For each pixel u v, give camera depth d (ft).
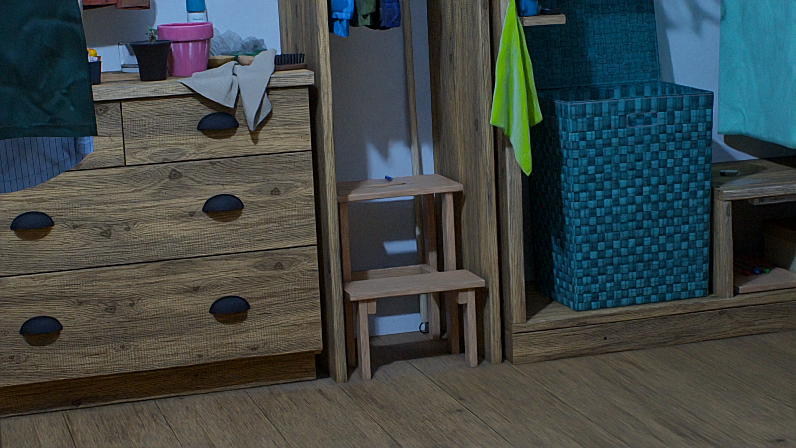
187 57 14.301
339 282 14.614
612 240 15.293
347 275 15.142
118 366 14.186
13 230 13.778
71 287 13.978
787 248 16.441
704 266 15.594
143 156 13.975
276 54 15.664
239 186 14.235
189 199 14.135
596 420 13.355
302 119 14.295
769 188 15.498
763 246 17.350
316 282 14.547
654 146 15.236
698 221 15.492
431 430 13.302
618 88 16.245
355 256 16.171
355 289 14.816
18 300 13.875
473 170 15.118
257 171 14.257
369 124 16.010
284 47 15.473
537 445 12.810
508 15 14.435
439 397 14.186
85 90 8.855
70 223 13.895
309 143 14.343
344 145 15.974
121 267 14.066
